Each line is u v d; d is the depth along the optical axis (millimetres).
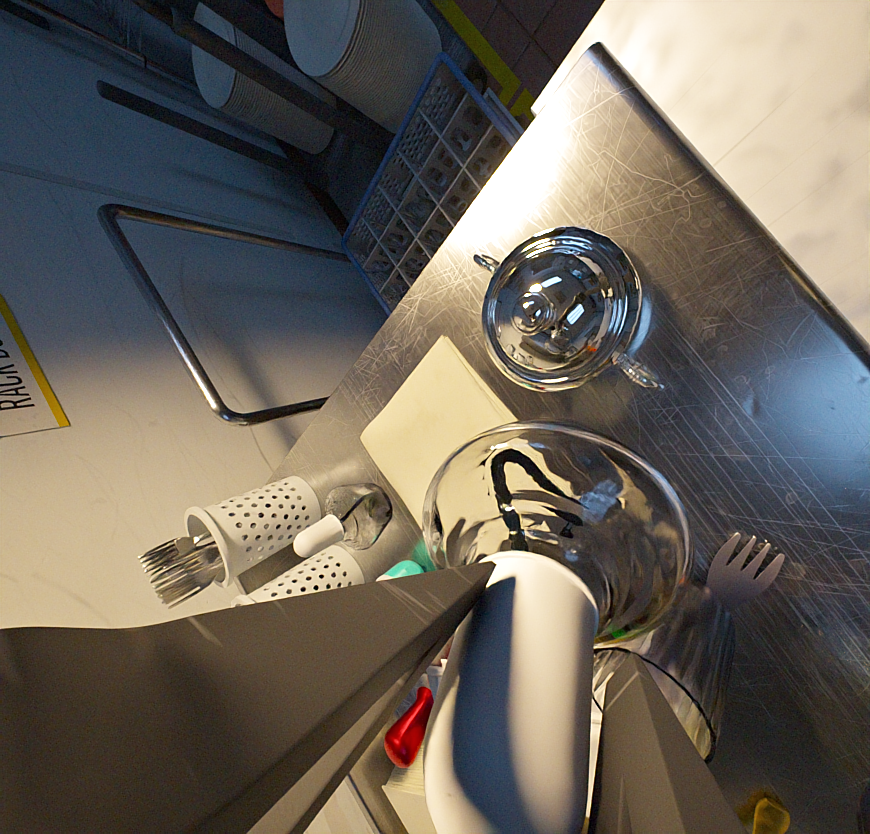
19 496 438
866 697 210
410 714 413
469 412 311
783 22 198
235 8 751
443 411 328
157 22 1278
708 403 215
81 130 798
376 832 467
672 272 208
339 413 425
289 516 469
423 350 328
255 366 769
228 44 612
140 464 538
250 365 762
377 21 722
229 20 765
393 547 437
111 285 655
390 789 452
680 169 194
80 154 762
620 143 205
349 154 1147
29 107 741
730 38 210
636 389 236
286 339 872
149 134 938
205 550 392
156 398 602
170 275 750
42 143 716
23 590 401
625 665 63
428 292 307
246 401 711
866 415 179
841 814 235
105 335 602
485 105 682
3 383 481
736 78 213
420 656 54
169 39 1270
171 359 655
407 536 415
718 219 191
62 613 411
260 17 790
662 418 232
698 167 191
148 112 817
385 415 367
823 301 179
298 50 793
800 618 218
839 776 230
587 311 160
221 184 1026
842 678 215
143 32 1182
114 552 467
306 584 438
